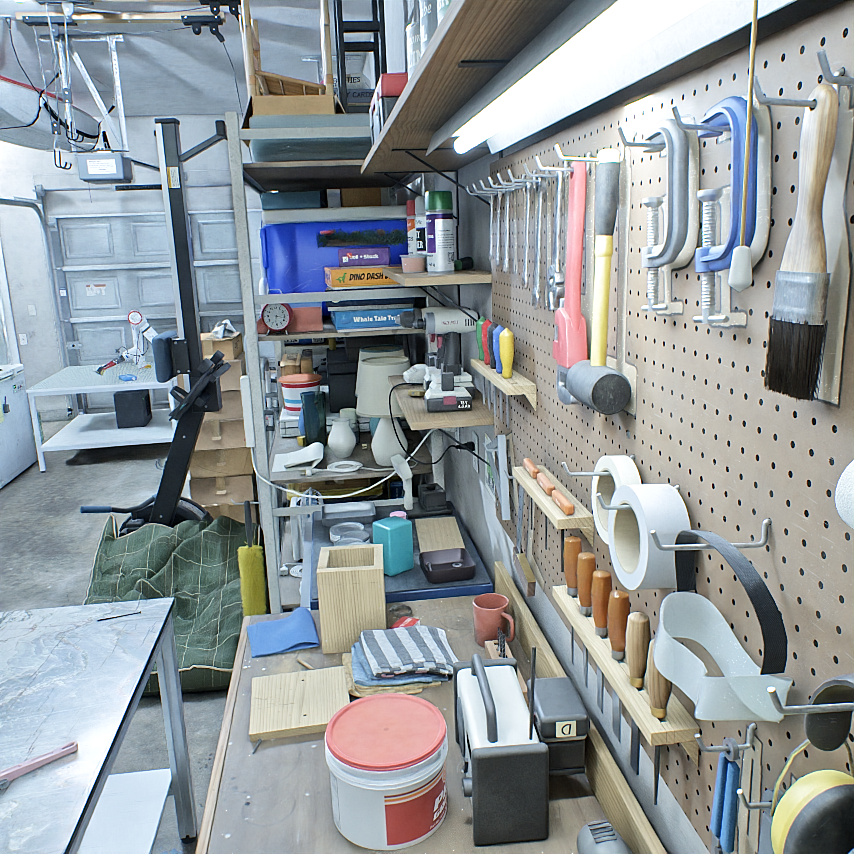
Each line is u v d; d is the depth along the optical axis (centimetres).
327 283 279.2
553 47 66.0
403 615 184.4
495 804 112.7
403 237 268.0
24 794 147.7
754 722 73.3
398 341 387.0
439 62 88.3
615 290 101.0
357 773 112.2
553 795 124.2
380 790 111.8
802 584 64.1
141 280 825.5
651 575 82.3
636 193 92.3
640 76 78.9
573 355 109.2
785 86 61.9
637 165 91.5
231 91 683.2
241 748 138.7
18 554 476.8
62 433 687.7
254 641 174.6
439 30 79.1
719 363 75.4
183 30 484.3
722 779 74.6
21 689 183.3
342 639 168.9
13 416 636.6
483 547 232.7
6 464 616.9
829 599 60.7
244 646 173.9
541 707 121.1
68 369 734.4
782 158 63.0
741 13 59.3
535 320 140.6
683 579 77.6
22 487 612.4
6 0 413.9
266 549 268.6
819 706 48.7
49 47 512.6
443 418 189.9
